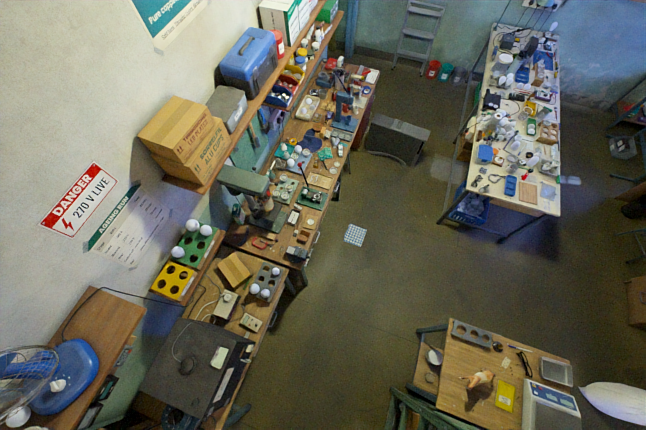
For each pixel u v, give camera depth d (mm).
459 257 2779
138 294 1360
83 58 826
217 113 1316
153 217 1294
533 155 2343
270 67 1533
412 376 2334
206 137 1182
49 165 828
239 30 1470
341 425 2190
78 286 1040
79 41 804
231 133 1376
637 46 2966
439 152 3342
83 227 988
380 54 4014
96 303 1053
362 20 3695
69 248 963
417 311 2558
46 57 744
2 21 647
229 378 1431
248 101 1480
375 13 3567
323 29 2270
